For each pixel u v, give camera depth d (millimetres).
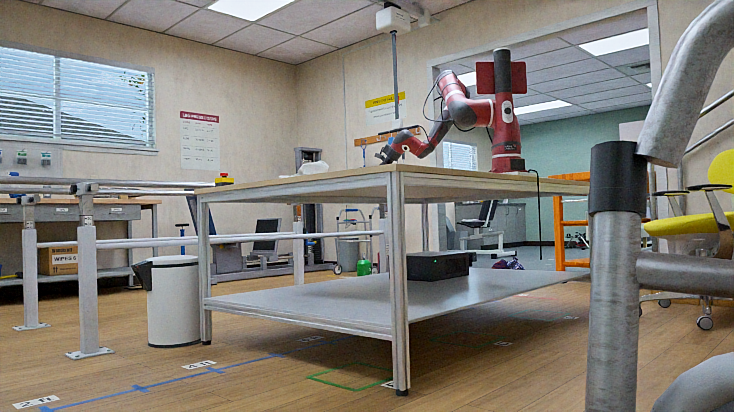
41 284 4843
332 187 1936
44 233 4884
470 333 2641
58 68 5078
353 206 6396
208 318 2580
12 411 1668
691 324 2644
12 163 4699
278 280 5493
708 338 2337
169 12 5239
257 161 6650
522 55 5967
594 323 286
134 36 5572
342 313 2002
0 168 4629
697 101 276
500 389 1757
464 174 2022
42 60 4954
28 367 2218
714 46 271
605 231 291
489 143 10747
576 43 5593
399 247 1731
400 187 1751
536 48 5730
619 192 288
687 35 280
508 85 2503
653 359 2040
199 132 6080
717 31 270
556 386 1765
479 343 2422
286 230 6937
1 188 2921
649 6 4068
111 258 5317
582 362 2041
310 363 2171
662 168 4018
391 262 1746
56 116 5085
